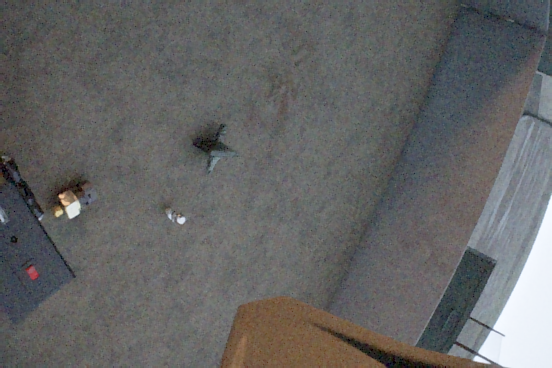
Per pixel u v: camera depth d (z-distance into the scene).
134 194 0.532
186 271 0.678
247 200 0.732
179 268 0.662
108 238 0.524
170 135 0.540
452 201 1.156
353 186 1.059
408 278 1.187
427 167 1.204
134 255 0.573
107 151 0.473
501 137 1.107
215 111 0.586
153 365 0.708
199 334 0.785
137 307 0.618
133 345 0.644
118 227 0.531
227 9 0.522
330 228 1.053
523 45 1.095
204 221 0.664
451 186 1.163
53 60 0.374
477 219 1.115
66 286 0.495
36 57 0.358
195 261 0.687
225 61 0.560
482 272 2.630
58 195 0.431
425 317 1.146
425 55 1.108
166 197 0.579
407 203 1.219
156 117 0.510
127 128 0.483
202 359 0.832
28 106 0.373
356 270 1.265
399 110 1.105
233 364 0.081
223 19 0.525
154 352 0.695
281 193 0.808
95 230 0.502
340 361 0.075
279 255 0.903
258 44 0.595
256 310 0.097
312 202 0.921
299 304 0.094
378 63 0.905
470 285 2.657
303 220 0.922
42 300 0.290
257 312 0.096
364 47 0.831
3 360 0.446
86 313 0.539
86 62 0.405
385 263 1.226
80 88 0.412
